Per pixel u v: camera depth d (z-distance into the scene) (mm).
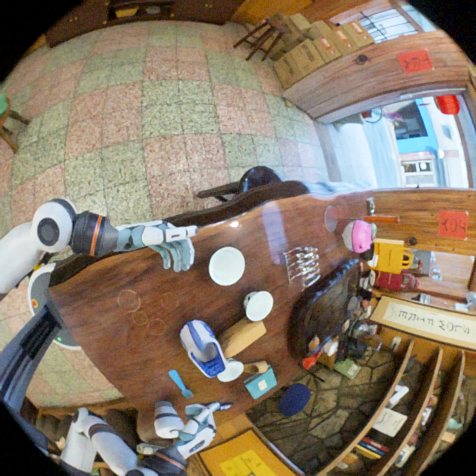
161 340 340
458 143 838
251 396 527
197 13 534
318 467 275
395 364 804
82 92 469
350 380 907
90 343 239
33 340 219
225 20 743
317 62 916
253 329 406
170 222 375
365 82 809
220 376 387
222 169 1175
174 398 354
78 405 481
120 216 849
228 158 1190
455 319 517
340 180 2059
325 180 1862
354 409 645
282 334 561
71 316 218
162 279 340
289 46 1024
